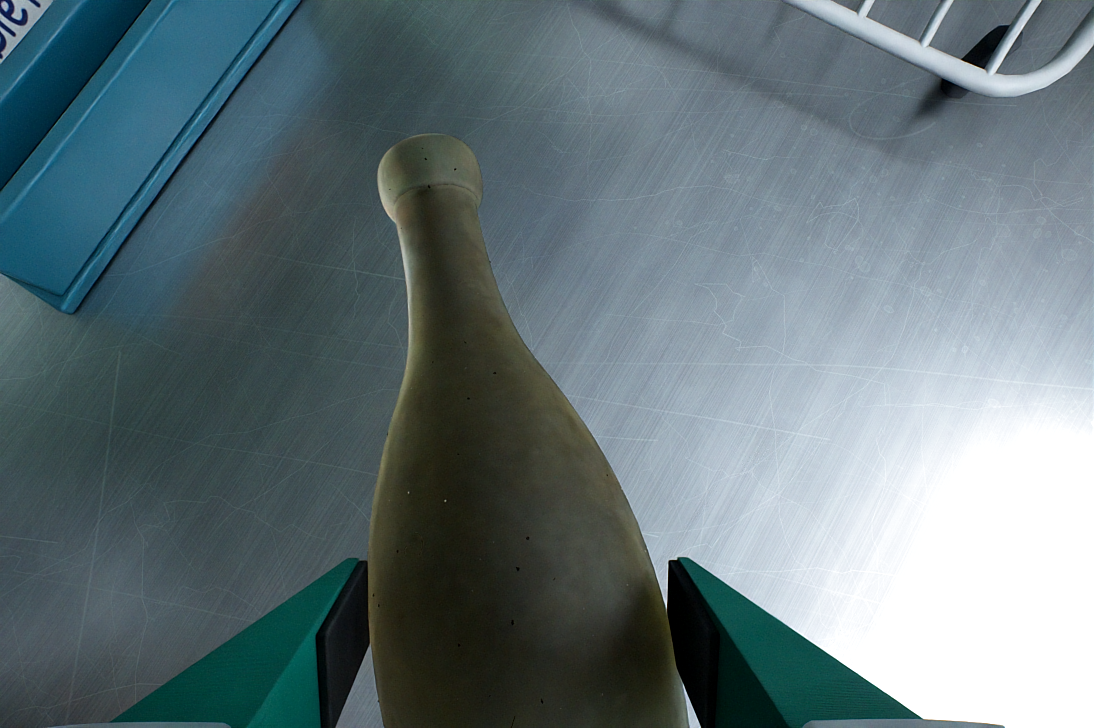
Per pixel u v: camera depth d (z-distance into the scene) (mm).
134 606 243
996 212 261
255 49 276
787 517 242
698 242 262
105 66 226
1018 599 235
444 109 275
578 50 278
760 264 260
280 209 269
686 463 247
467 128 273
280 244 266
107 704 237
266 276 264
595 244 263
